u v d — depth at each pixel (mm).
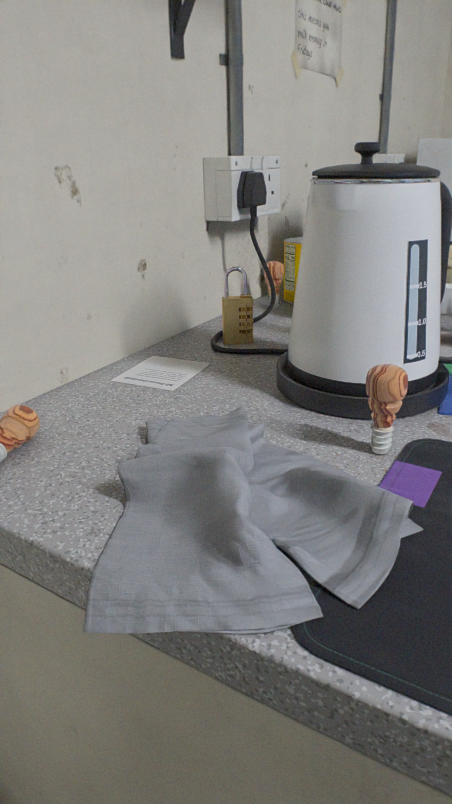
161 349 729
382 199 467
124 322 696
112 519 388
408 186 465
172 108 689
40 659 431
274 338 760
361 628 290
